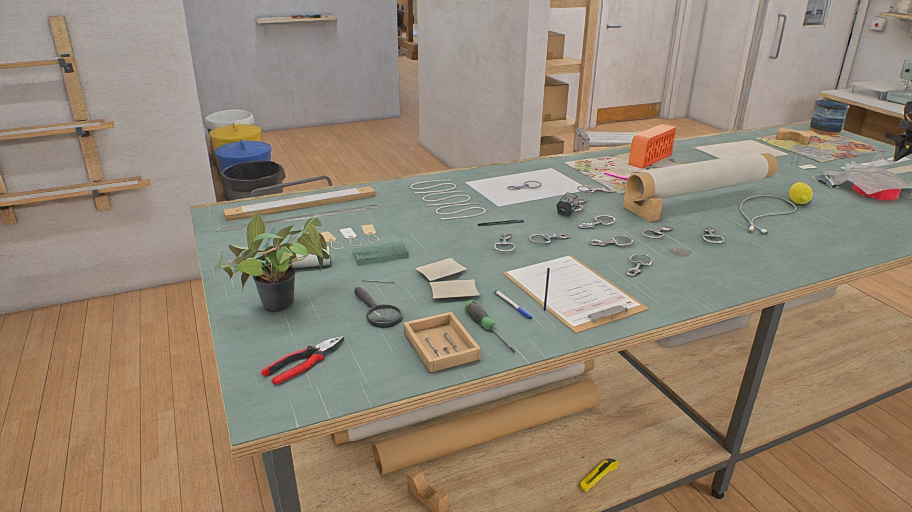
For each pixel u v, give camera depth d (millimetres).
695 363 2483
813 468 2278
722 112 6191
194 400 2566
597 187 2291
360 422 1228
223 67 5550
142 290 3333
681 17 6080
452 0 4479
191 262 3400
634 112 6449
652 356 2521
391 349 1395
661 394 2314
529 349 1403
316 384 1284
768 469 2275
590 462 2012
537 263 1764
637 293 1626
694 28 6185
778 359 2511
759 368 1889
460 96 4655
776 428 2156
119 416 2470
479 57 4256
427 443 1960
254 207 2029
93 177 2991
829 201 2213
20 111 2763
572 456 2035
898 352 2558
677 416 2208
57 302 3191
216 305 1544
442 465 1993
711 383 2373
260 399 1240
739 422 1990
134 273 3296
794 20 4531
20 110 2761
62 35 2689
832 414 2239
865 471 2264
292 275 1526
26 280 3081
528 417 2091
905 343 2616
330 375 1311
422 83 5314
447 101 4895
